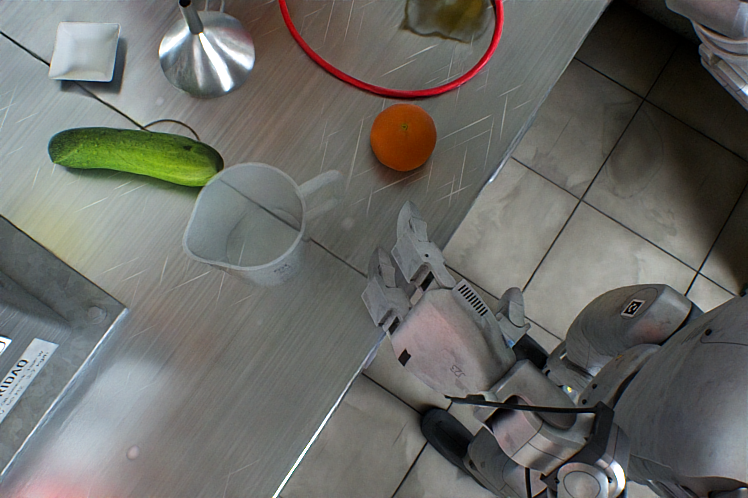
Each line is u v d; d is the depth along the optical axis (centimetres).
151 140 66.8
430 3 75.5
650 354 77.7
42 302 66.1
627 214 161.8
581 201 162.5
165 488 63.2
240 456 64.0
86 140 67.1
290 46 74.1
